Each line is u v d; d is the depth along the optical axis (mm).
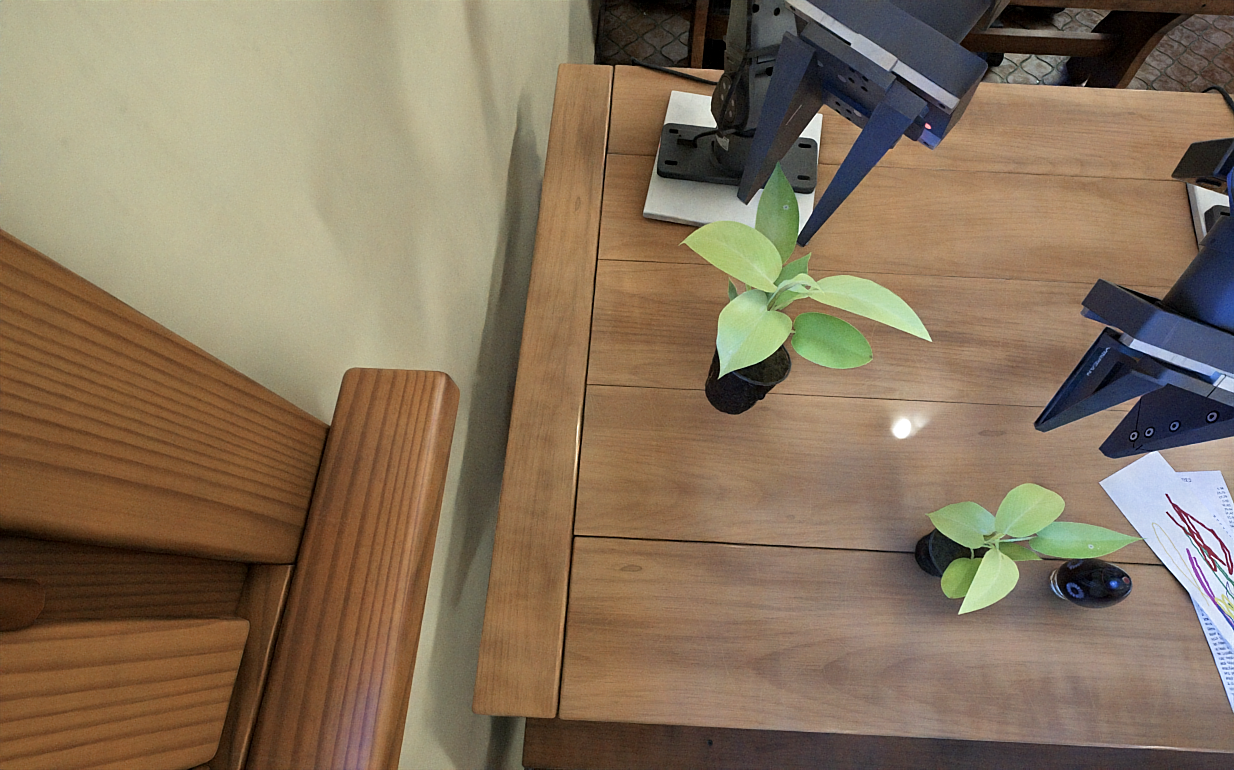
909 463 564
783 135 333
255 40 258
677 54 1793
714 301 627
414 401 279
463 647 621
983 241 661
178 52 217
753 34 510
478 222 607
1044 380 599
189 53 222
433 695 532
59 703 146
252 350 265
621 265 641
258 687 234
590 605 513
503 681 490
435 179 481
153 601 202
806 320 339
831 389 591
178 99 218
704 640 504
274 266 278
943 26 274
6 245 135
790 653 501
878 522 543
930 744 734
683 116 707
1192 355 305
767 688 491
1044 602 520
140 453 174
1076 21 1877
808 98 323
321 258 318
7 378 136
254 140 260
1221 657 505
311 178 305
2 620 131
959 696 491
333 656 238
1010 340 615
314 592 247
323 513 259
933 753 731
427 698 516
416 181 442
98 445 160
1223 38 1856
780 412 582
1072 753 733
